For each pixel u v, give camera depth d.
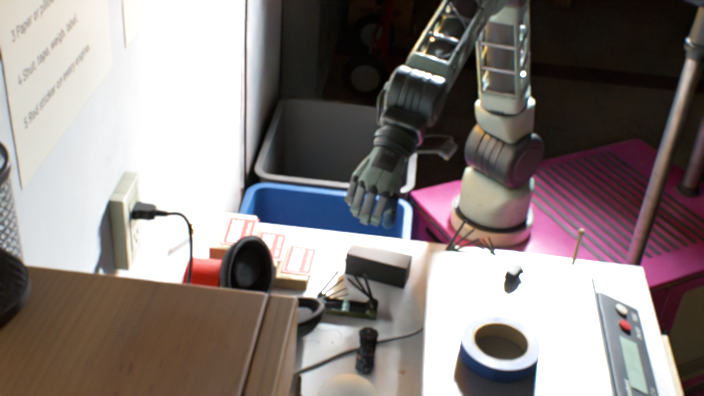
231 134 1.985
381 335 1.402
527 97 1.913
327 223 2.189
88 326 0.555
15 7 0.829
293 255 1.514
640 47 4.631
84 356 0.534
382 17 4.183
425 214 2.203
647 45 4.658
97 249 1.151
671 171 2.417
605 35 4.727
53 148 0.964
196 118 1.626
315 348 1.368
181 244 1.555
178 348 0.544
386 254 1.500
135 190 1.219
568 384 1.262
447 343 1.313
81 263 1.096
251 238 1.384
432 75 1.417
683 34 4.812
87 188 1.086
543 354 1.308
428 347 1.303
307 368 1.328
